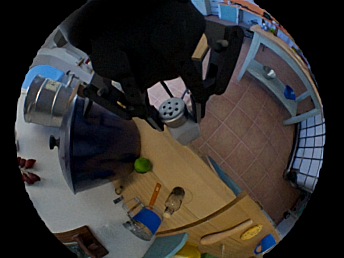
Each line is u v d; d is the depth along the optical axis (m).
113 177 0.178
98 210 0.168
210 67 0.055
